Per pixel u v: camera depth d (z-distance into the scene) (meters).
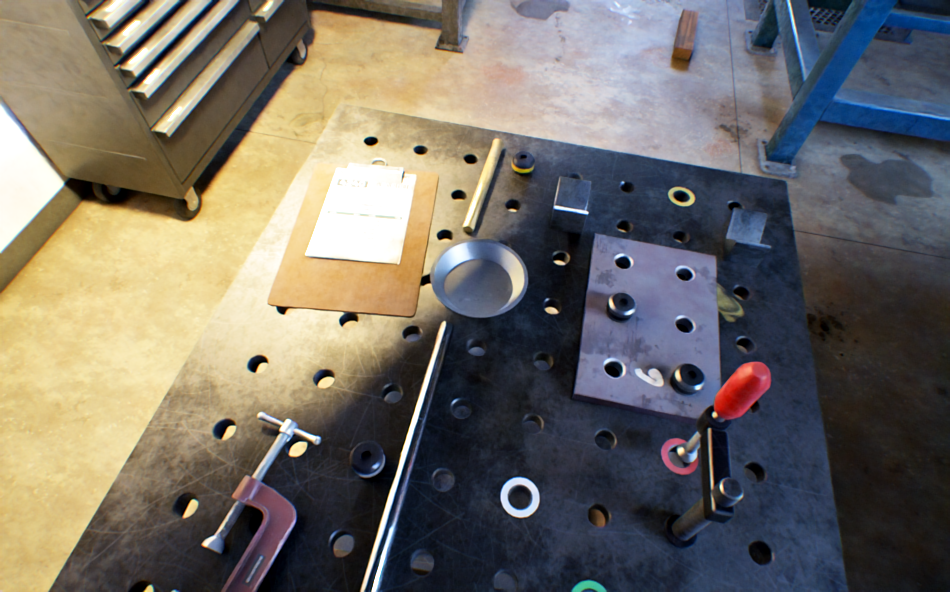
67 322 1.768
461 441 0.716
